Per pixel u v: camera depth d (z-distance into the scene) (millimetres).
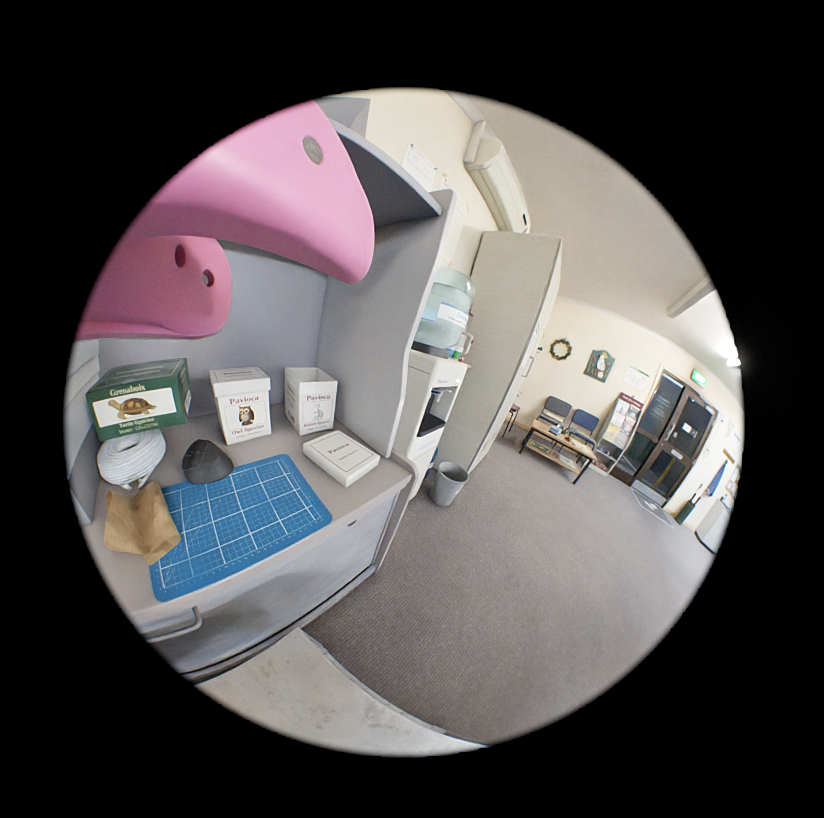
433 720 221
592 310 2271
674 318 1014
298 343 563
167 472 239
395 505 541
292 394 469
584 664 316
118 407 133
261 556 205
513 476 1809
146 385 167
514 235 846
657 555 901
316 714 72
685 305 646
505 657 456
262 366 509
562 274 1898
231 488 278
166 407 206
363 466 404
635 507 1705
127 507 130
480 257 1022
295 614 417
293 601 366
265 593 264
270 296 429
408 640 521
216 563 167
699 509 1138
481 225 923
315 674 128
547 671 352
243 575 180
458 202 699
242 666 96
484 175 582
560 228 1110
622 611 526
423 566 840
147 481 199
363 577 664
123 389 135
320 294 532
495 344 1118
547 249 763
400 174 171
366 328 447
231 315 377
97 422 100
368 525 474
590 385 2583
